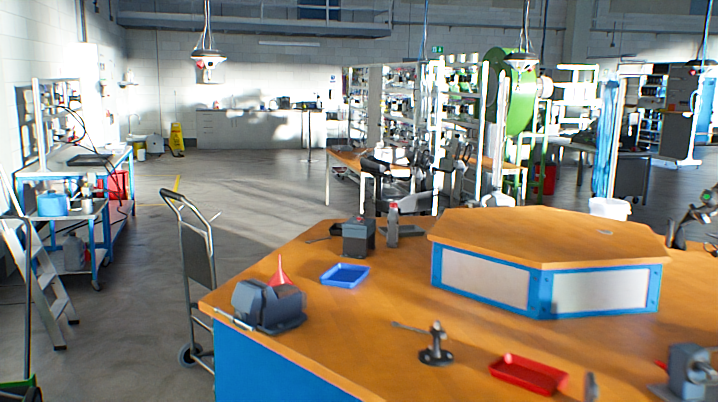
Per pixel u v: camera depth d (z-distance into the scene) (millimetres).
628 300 2312
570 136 16321
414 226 3499
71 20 8094
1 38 5274
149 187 9316
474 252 2393
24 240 5408
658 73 13217
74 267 4863
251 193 9028
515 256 2236
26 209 5803
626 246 2405
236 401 2440
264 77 14593
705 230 7381
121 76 12752
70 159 5860
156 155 12855
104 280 5168
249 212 7792
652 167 12652
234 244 6323
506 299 2321
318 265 2811
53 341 3863
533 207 3095
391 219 3090
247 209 7961
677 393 1696
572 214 2954
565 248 2356
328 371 1823
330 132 15250
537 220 2812
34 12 6335
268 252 6065
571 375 1824
